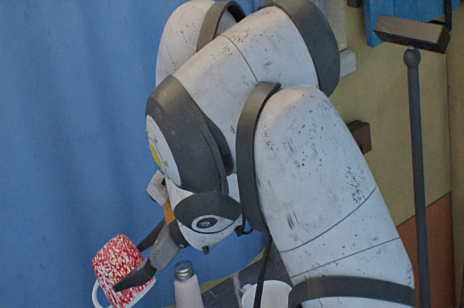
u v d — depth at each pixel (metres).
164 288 1.761
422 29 1.310
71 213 1.610
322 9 2.513
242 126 0.819
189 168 0.857
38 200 1.549
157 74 1.011
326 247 0.795
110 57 1.586
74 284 1.631
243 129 0.818
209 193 1.244
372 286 0.792
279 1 0.915
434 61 2.724
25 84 1.496
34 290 1.606
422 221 1.438
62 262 1.604
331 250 0.795
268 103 0.823
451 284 3.008
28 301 1.609
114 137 1.621
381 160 2.679
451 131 2.818
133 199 1.681
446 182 2.883
